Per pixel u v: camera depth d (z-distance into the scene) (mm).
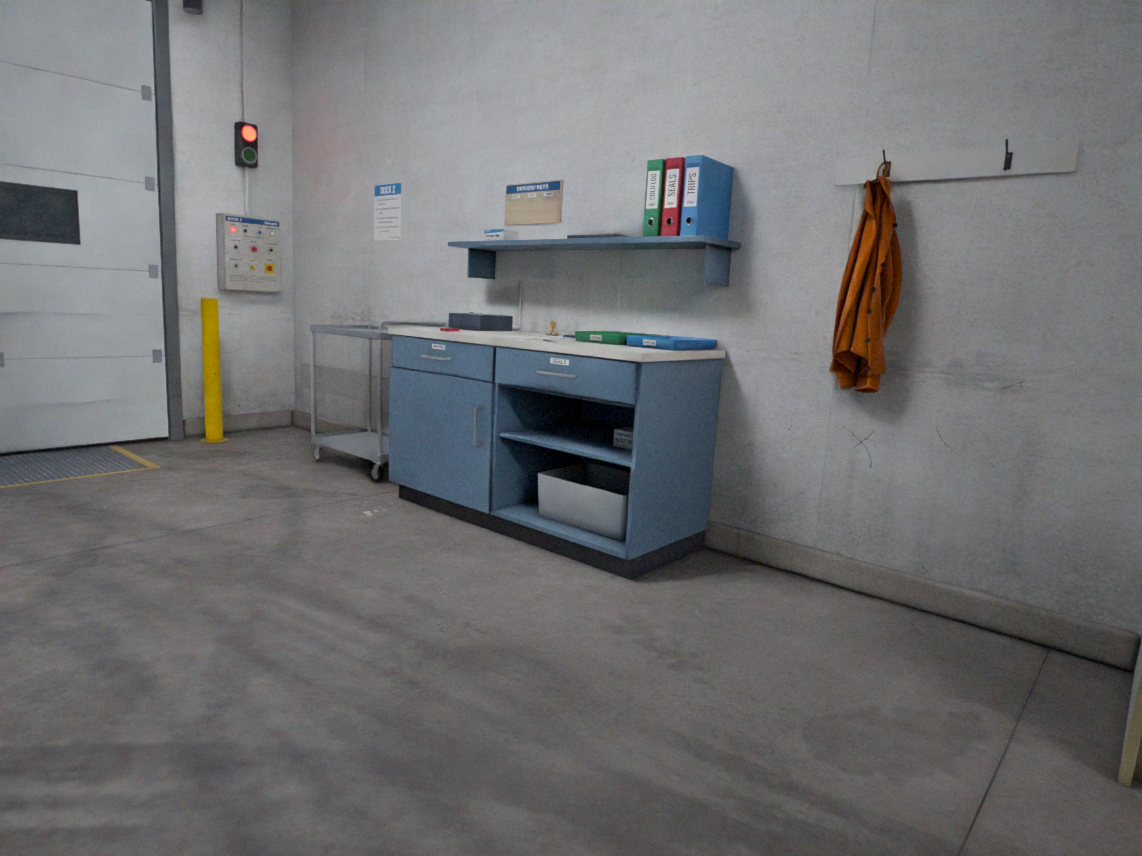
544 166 3782
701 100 3146
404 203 4589
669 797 1606
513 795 1587
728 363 3191
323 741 1741
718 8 3048
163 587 2570
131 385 4746
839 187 2794
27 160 4130
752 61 2973
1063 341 2363
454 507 3568
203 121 4916
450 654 2204
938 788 1676
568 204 3701
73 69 4226
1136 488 2271
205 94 4897
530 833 1474
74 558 2787
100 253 4490
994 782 1706
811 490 2996
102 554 2845
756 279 3063
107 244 4511
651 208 3032
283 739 1739
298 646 2201
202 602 2467
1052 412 2404
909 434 2717
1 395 4213
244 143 5063
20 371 4267
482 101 4036
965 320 2551
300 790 1563
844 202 2788
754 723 1914
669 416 2887
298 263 5523
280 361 5619
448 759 1700
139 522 3250
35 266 4242
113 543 2972
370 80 4698
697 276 3249
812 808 1590
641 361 2665
